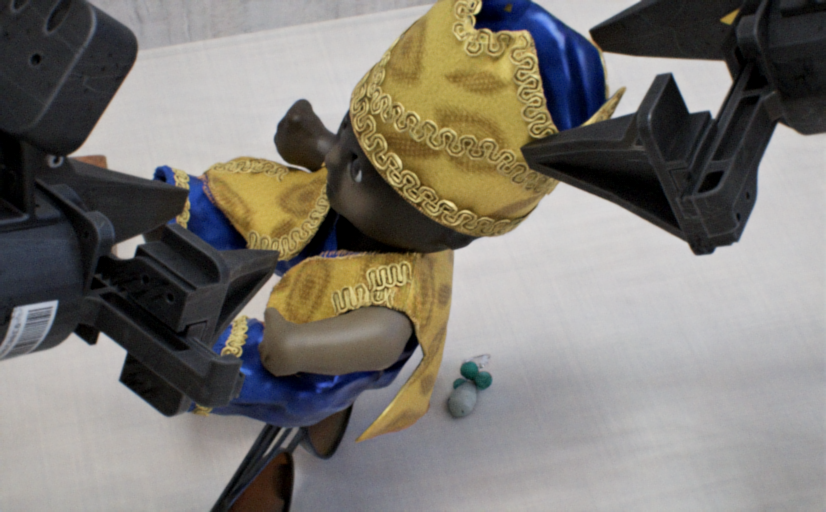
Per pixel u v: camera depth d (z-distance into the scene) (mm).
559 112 798
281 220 820
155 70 1151
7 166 623
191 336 646
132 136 1110
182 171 845
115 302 658
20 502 926
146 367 668
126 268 648
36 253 631
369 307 774
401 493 929
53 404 969
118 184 722
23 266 626
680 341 997
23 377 982
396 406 798
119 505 924
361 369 774
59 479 936
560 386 976
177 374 631
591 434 954
